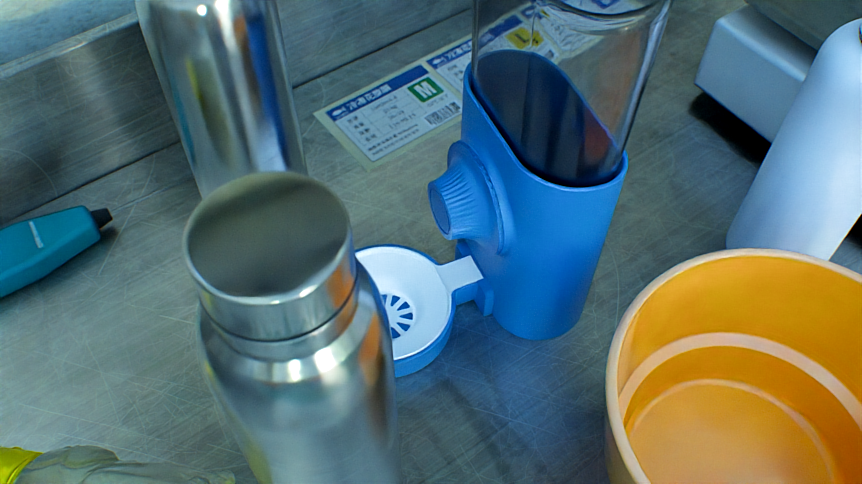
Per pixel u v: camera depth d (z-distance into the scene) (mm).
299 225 240
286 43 643
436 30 726
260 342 244
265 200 246
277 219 241
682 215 599
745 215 543
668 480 470
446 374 520
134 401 508
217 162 457
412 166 628
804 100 456
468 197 453
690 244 583
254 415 271
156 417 502
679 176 622
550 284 478
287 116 459
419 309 535
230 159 454
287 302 228
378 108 665
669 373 495
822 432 483
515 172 418
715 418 494
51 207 603
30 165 575
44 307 550
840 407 465
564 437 494
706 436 487
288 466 305
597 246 463
